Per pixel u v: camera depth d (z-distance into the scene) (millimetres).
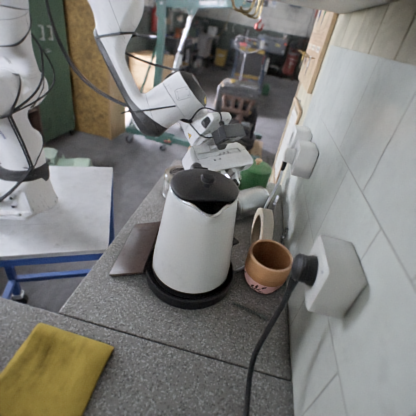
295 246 609
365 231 324
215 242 460
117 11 548
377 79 394
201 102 669
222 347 462
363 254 316
